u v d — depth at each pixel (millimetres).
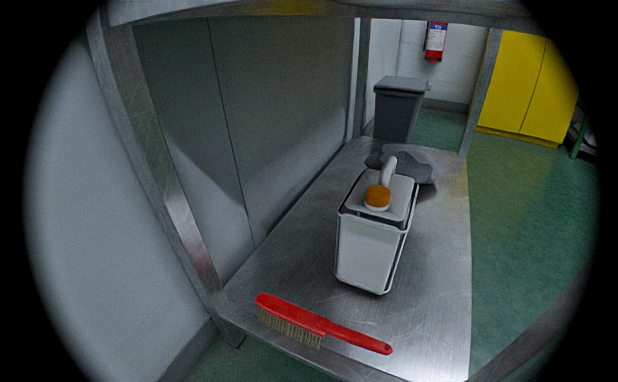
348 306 559
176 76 395
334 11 695
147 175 325
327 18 818
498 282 810
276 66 639
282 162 797
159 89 375
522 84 1562
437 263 649
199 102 454
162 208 360
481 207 1144
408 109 1245
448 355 461
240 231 683
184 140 447
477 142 1742
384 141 1274
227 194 595
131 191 377
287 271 640
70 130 274
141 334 449
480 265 874
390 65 2018
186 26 381
